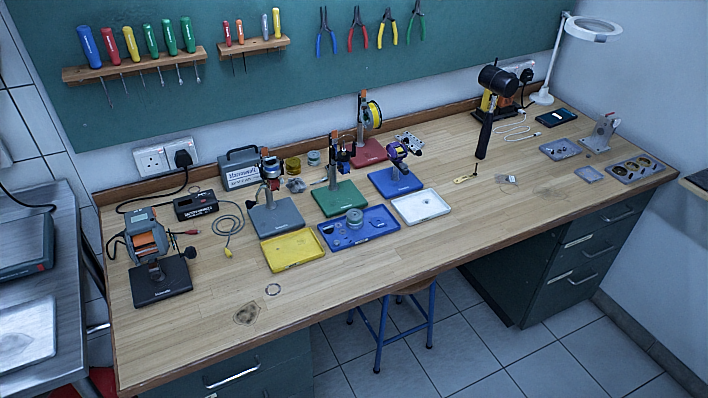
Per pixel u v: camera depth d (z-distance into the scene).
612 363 1.889
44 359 0.928
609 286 2.010
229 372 1.133
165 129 1.311
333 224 1.332
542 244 1.643
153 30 1.140
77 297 1.055
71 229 1.220
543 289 1.731
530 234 1.343
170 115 1.292
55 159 1.251
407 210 1.383
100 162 1.313
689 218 1.607
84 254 1.400
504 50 1.720
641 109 1.654
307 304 1.124
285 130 1.531
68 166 1.278
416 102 1.718
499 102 1.787
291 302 1.127
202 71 1.258
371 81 1.532
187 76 1.247
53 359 0.938
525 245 1.729
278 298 1.136
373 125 1.444
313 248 1.259
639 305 1.896
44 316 1.012
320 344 1.931
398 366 1.862
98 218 1.418
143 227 1.039
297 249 1.255
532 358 1.899
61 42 1.068
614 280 1.976
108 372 1.429
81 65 1.111
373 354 1.900
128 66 1.112
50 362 0.933
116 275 1.181
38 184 1.271
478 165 1.569
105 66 1.110
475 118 1.803
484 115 1.759
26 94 1.125
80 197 1.350
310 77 1.419
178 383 1.067
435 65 1.614
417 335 1.972
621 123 1.741
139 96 1.222
